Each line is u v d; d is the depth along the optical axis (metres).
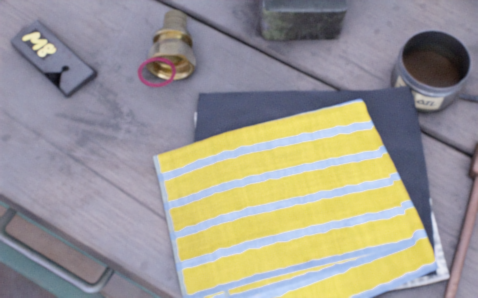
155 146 0.618
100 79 0.645
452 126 0.629
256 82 0.646
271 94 0.626
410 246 0.564
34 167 0.609
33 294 1.424
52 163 0.611
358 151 0.597
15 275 1.440
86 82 0.641
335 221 0.571
